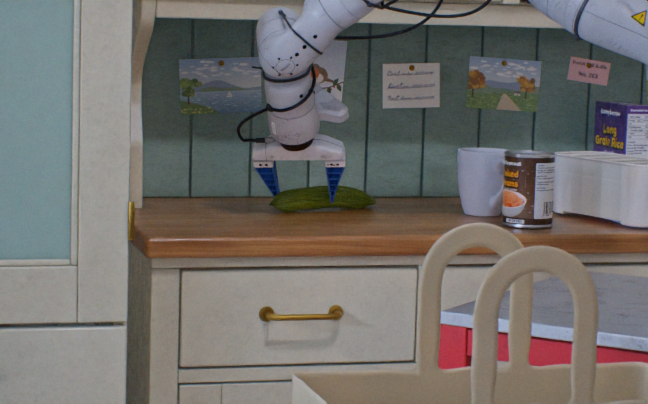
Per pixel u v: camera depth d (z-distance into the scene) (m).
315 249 2.328
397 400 1.081
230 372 2.341
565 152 2.679
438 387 1.087
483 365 0.983
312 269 2.352
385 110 2.810
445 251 1.077
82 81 2.130
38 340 2.155
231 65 2.732
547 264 0.986
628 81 2.916
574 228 2.490
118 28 2.134
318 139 2.508
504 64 2.851
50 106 2.132
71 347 2.167
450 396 1.090
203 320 2.318
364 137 2.806
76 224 2.153
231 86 2.736
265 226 2.412
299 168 2.784
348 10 2.291
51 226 2.150
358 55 2.786
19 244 2.142
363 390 1.074
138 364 2.407
